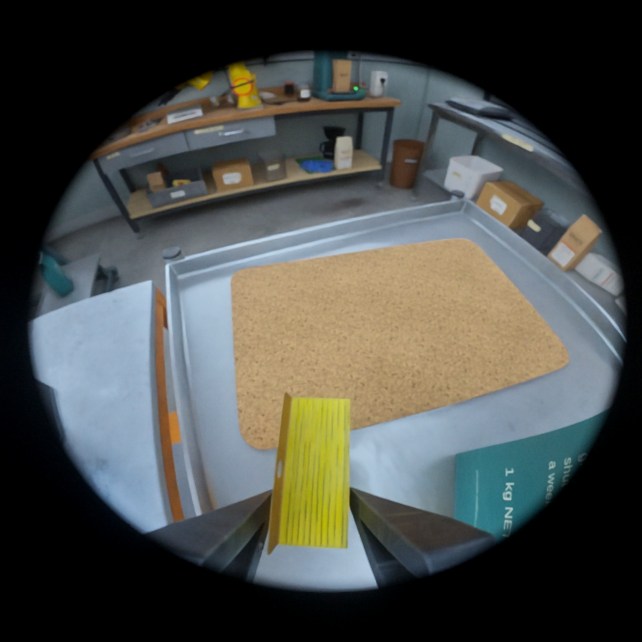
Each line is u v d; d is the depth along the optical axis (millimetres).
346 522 99
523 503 102
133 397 280
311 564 157
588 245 1059
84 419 260
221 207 2016
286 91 1625
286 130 1990
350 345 263
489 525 122
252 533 79
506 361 251
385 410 223
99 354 313
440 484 190
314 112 1540
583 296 287
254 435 210
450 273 328
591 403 223
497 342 265
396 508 82
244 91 1227
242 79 1163
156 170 1857
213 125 1380
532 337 268
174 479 260
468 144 1932
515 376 240
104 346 321
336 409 125
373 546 83
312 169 1968
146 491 221
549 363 248
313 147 2194
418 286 313
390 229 393
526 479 108
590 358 255
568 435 95
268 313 288
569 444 91
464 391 233
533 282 327
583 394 230
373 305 295
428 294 305
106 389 284
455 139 2024
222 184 1760
